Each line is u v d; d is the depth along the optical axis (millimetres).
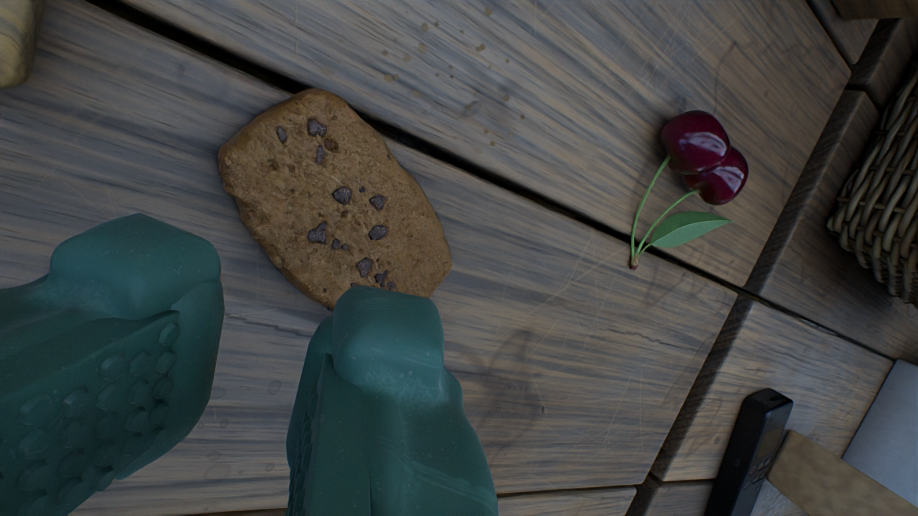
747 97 237
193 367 68
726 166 210
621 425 277
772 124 255
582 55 178
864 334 441
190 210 129
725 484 368
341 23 133
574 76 179
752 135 249
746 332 320
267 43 126
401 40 143
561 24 169
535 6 162
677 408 305
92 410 54
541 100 175
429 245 156
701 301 277
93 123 113
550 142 184
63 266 59
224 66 123
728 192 213
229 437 156
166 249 62
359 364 60
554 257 205
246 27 122
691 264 264
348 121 129
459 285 184
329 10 130
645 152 212
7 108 104
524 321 208
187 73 119
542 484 256
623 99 195
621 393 266
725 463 367
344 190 134
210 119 124
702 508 382
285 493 175
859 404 509
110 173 117
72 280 59
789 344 363
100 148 115
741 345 323
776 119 256
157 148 121
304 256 135
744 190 262
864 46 277
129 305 58
